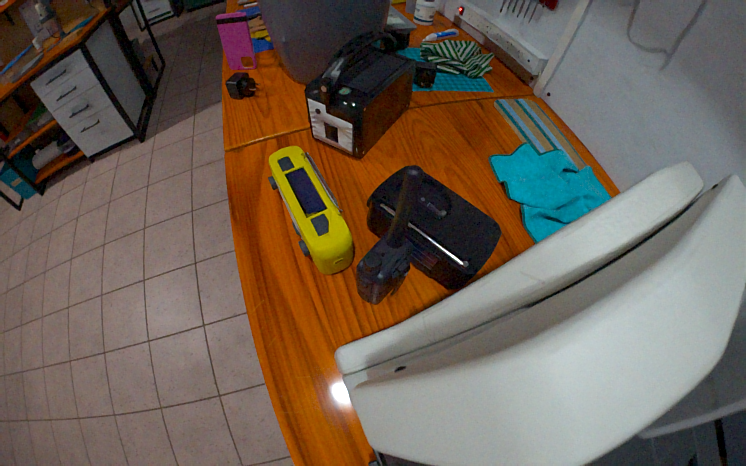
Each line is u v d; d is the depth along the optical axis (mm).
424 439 71
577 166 500
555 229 419
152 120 1544
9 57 585
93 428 689
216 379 916
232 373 936
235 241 372
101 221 1166
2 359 638
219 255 1155
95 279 1018
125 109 1271
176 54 1994
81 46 732
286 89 536
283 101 516
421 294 359
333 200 315
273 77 557
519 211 433
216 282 1096
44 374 721
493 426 50
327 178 432
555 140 529
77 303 944
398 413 81
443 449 64
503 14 590
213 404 869
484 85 597
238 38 494
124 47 1177
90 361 835
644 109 368
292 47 437
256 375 945
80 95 941
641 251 82
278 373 299
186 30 2267
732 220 55
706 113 248
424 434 71
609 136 468
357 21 401
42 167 1152
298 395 290
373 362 236
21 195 1093
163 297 1036
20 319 799
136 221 1189
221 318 1030
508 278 152
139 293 1027
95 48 883
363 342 244
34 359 733
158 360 910
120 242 1126
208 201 1276
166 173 1340
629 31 321
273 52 613
